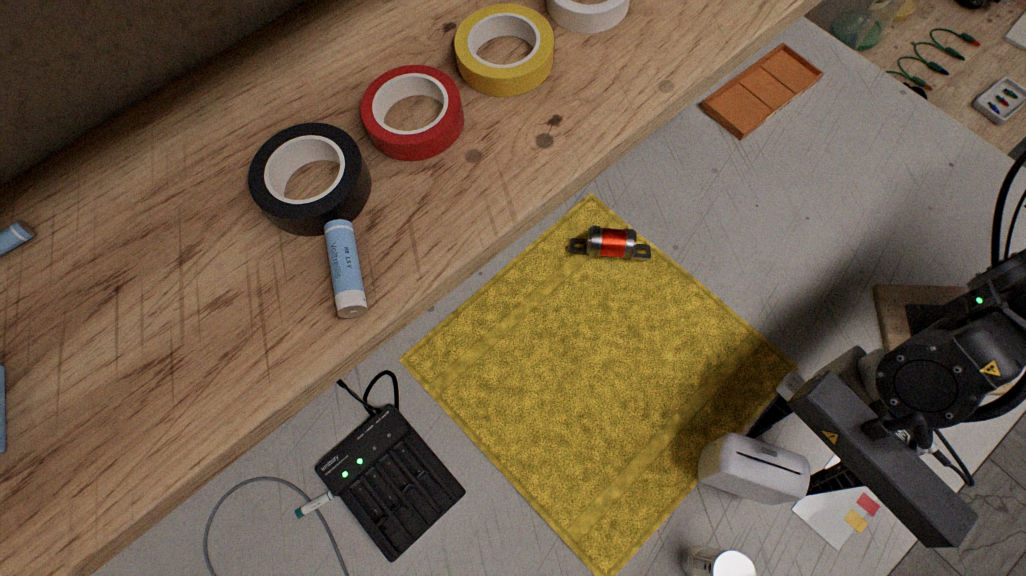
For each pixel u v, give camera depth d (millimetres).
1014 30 1032
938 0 1075
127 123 328
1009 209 727
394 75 314
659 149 782
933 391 358
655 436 635
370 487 605
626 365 666
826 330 677
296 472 639
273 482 636
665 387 655
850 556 585
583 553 593
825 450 625
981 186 741
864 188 747
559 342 680
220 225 299
